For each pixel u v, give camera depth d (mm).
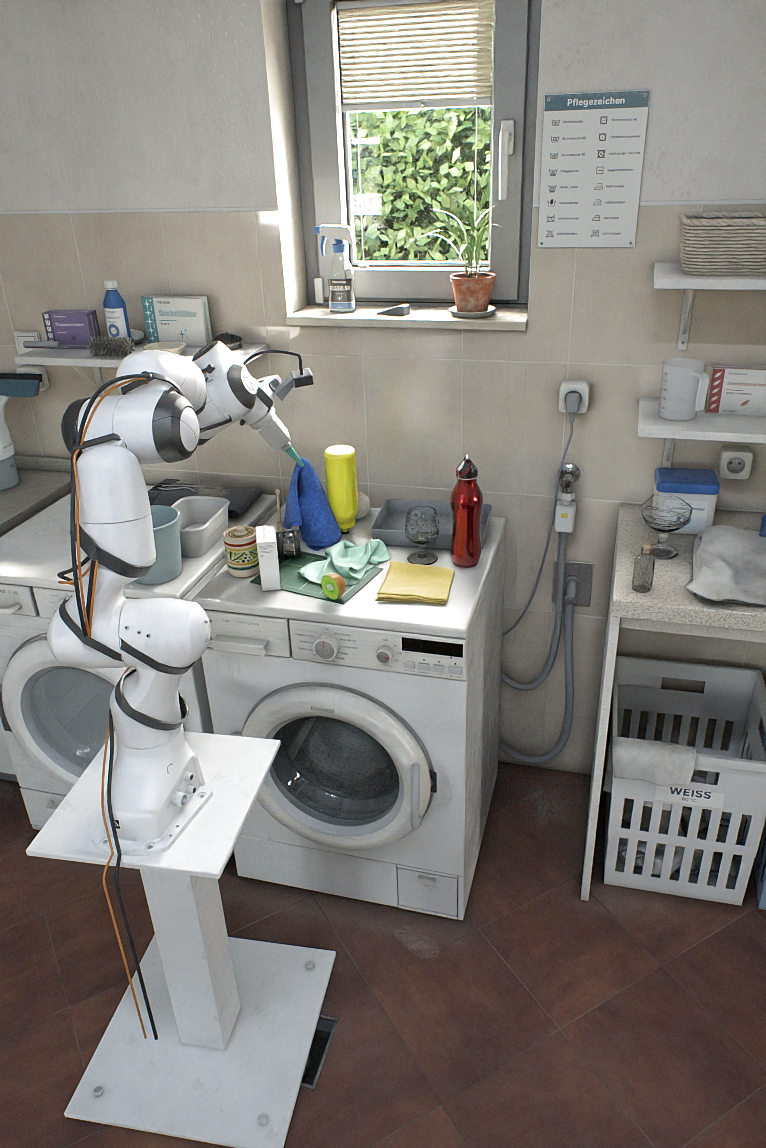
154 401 1288
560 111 1736
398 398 2121
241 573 1853
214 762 1569
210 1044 1764
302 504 1951
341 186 2056
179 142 1972
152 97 1942
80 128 2018
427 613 1698
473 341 2006
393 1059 1749
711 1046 1752
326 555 1933
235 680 1862
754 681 2167
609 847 2076
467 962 1949
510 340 1982
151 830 1375
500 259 2029
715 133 1687
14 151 2088
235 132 1929
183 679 1936
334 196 2063
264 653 1767
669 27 1628
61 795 2249
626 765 1901
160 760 1403
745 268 1646
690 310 1846
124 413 1279
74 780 2140
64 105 2003
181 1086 1701
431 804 1878
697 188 1739
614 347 1927
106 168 2047
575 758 2494
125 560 1263
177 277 2127
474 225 1928
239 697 1882
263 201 1984
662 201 1766
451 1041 1780
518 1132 1614
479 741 2001
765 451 1946
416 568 1832
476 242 1923
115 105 1972
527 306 2080
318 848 2043
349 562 1866
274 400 2214
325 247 2126
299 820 1958
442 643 1664
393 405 2133
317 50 1925
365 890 2072
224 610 1774
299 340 2119
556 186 1802
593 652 2312
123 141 2006
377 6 1869
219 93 1899
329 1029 1853
